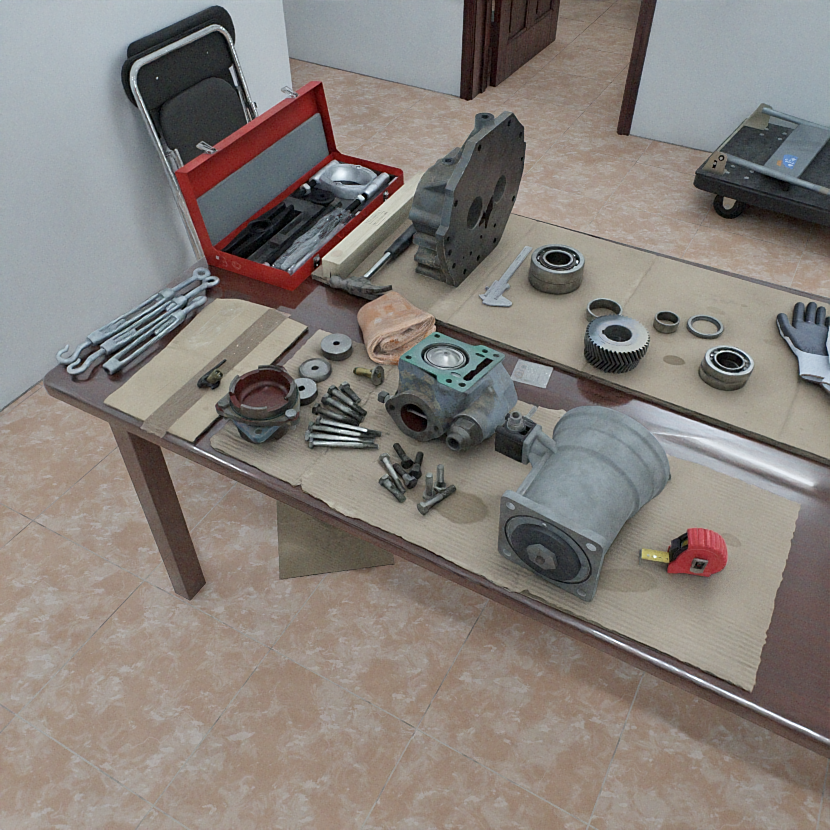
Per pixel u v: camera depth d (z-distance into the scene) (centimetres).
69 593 200.7
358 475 129.1
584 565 106.1
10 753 172.6
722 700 103.5
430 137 382.0
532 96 414.9
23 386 252.2
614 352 141.1
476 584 115.7
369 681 183.6
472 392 126.4
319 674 184.8
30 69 218.0
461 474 129.0
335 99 412.8
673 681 106.3
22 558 208.4
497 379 131.1
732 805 164.7
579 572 108.0
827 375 138.9
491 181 160.1
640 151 370.8
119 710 179.0
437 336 138.4
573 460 110.9
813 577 115.5
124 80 236.7
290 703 179.9
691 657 106.0
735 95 349.3
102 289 267.1
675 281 166.1
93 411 142.7
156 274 287.3
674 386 142.9
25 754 172.4
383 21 409.5
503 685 182.8
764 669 105.3
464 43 393.4
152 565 206.6
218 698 180.8
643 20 346.6
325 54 438.9
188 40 250.6
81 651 189.4
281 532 213.5
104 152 248.8
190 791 166.6
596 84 425.2
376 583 202.4
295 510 218.8
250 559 207.8
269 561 207.3
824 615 111.1
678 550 112.3
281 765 170.2
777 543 119.3
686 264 170.6
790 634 109.0
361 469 129.9
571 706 179.3
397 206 179.5
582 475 108.7
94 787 167.4
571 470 109.6
